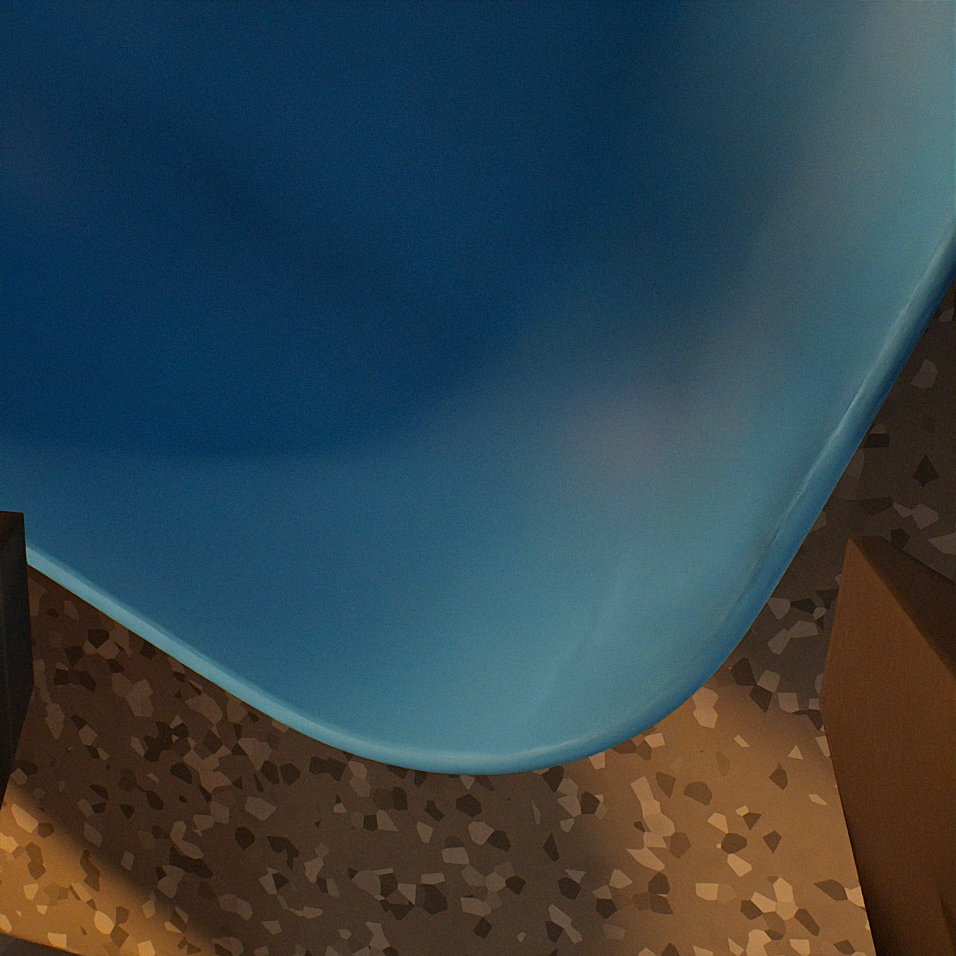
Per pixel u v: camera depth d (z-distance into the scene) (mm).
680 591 179
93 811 254
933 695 94
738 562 172
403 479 199
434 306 202
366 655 183
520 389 200
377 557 193
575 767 223
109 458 193
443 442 201
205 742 243
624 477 195
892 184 175
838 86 178
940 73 170
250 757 241
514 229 197
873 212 176
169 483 193
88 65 206
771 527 166
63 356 200
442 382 202
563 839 227
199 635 180
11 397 194
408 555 194
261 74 203
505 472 199
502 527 197
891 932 100
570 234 195
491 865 232
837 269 180
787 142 182
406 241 202
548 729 169
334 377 204
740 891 220
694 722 215
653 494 193
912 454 195
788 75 181
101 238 208
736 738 213
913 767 97
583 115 191
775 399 185
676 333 193
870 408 145
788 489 172
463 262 200
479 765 170
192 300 206
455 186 198
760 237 186
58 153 208
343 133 201
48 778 255
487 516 197
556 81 191
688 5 183
